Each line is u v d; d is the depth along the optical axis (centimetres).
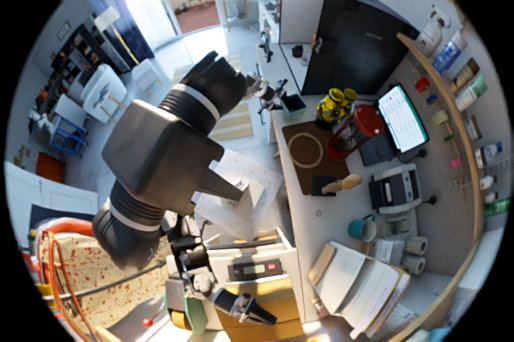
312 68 52.6
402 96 46.9
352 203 54.0
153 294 47.8
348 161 59.1
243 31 213.8
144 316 36.7
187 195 22.0
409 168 41.0
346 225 51.7
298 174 58.0
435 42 14.3
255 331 28.1
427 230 39.7
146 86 163.5
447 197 29.9
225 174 90.3
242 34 210.0
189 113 18.4
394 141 56.0
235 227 82.2
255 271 46.4
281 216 127.3
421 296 20.0
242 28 218.3
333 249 42.0
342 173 57.3
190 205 24.3
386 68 48.1
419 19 17.9
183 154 17.2
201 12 273.2
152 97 176.4
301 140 62.0
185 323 30.2
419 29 21.8
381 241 39.9
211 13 261.7
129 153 13.2
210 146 22.7
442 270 21.1
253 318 22.8
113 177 144.2
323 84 62.3
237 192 70.4
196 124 19.4
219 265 49.5
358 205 53.6
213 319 41.3
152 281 53.1
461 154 22.1
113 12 64.7
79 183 144.4
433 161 38.9
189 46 209.7
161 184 15.2
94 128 174.3
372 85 61.6
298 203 55.4
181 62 195.2
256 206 85.3
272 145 146.2
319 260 46.2
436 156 36.8
